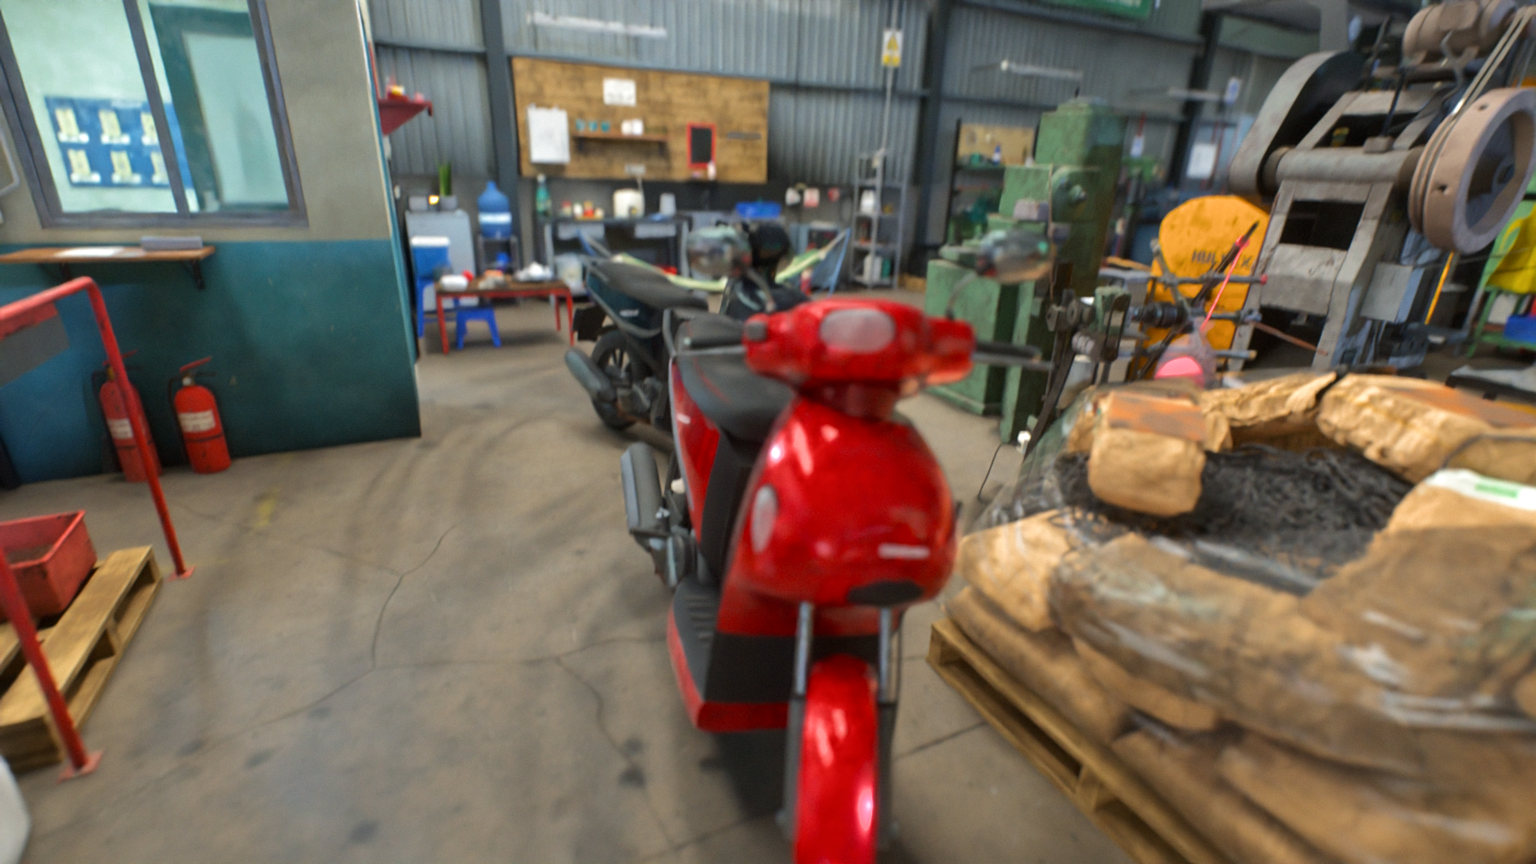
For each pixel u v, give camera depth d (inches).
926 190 335.93
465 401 156.37
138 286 109.39
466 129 250.03
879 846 45.92
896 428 49.73
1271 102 108.71
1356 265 97.82
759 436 67.45
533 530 102.91
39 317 65.75
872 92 315.58
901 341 47.32
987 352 53.02
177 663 73.85
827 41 298.36
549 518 106.52
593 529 103.78
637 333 126.07
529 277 203.53
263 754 63.10
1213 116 421.33
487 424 143.30
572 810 58.72
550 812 58.47
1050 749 65.61
